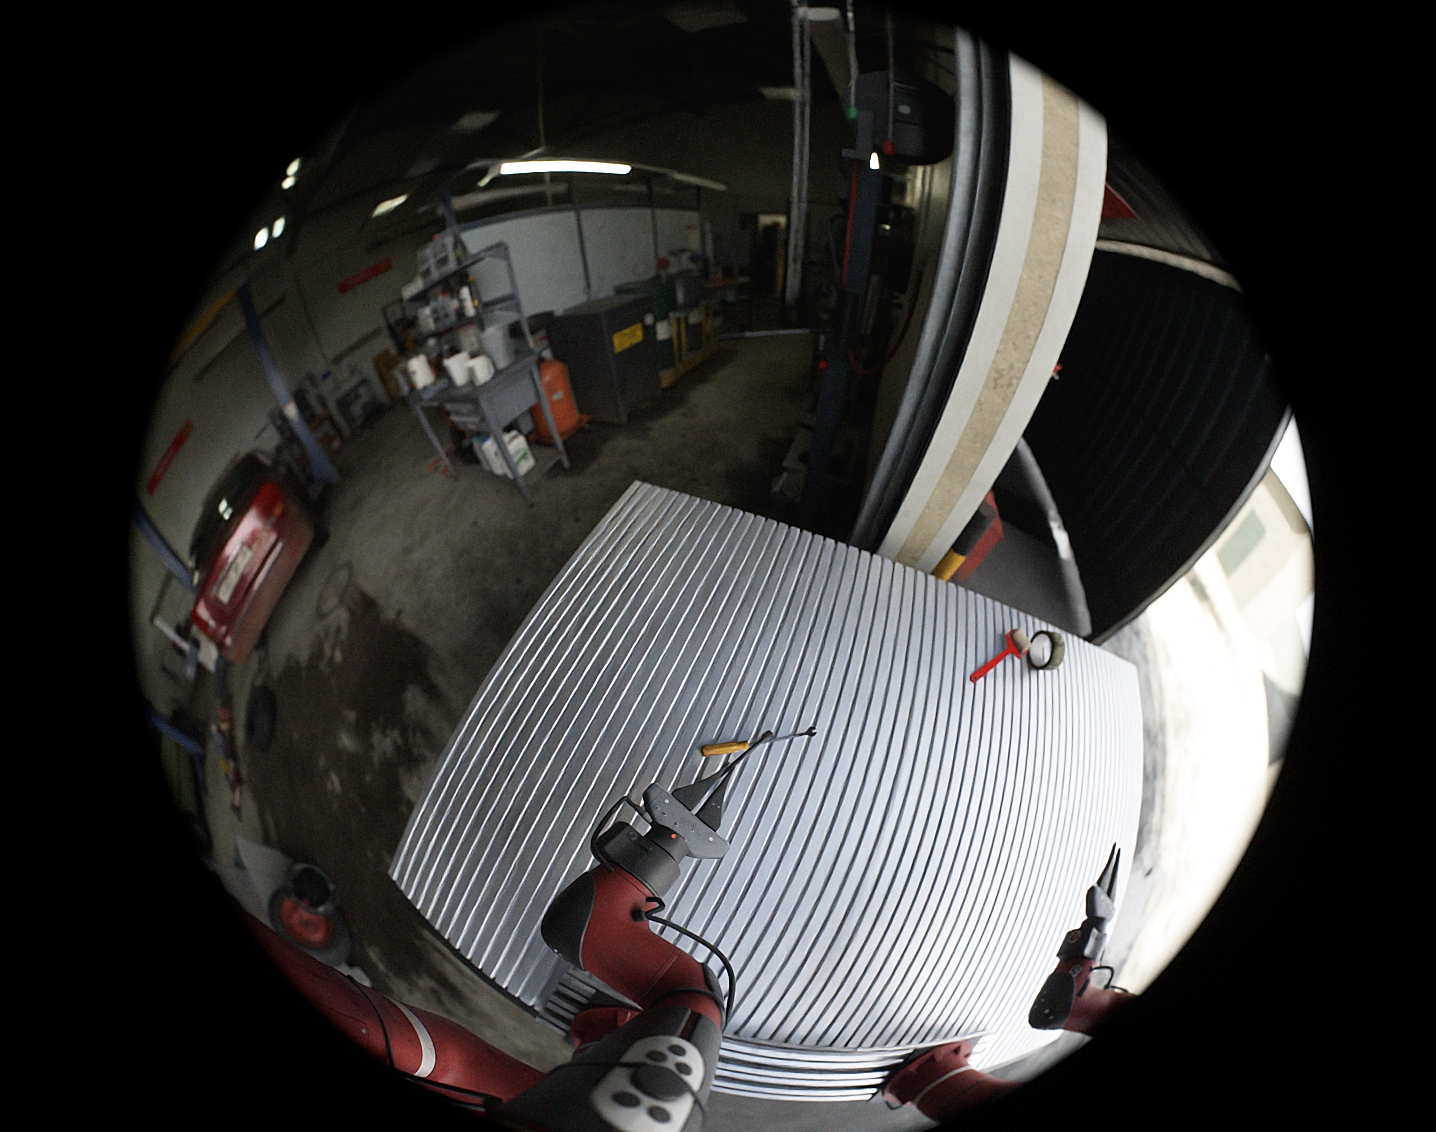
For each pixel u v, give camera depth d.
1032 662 0.594
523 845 0.427
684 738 0.569
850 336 0.887
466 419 1.488
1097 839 0.286
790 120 2.131
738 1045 0.169
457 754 0.513
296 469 2.936
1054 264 0.227
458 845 0.397
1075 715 0.504
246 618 0.759
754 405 2.751
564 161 0.905
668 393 2.924
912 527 0.905
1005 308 0.366
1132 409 0.935
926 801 0.470
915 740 0.544
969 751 0.513
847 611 0.723
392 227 2.126
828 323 1.653
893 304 1.420
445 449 2.395
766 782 0.520
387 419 3.754
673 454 2.316
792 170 3.107
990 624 0.680
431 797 0.452
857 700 0.601
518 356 1.567
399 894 0.276
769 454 2.307
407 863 0.334
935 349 0.569
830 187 3.199
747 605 0.730
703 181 2.028
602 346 2.005
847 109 0.233
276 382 1.112
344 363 3.145
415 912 0.263
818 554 0.825
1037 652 0.609
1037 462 2.377
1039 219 0.174
